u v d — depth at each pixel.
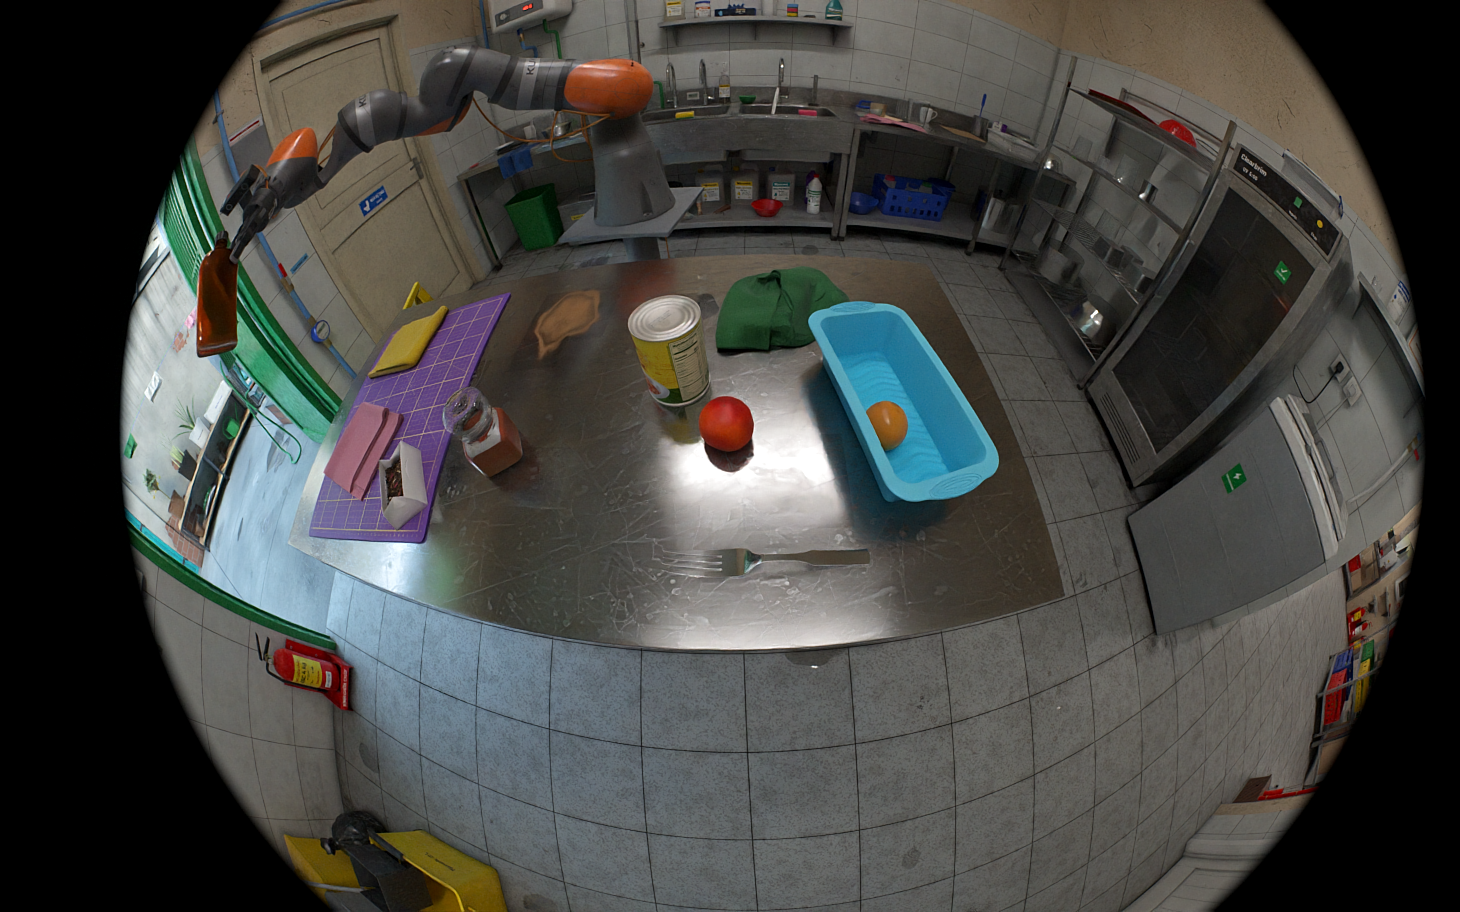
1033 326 1.841
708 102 1.821
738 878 0.523
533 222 2.019
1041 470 1.299
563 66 0.460
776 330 0.469
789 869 0.548
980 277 2.090
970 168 2.238
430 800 0.453
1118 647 0.858
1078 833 0.448
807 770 0.749
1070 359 1.701
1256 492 0.483
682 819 0.640
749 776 0.736
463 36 0.880
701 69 1.501
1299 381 0.416
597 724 0.787
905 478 0.379
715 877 0.521
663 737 0.789
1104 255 1.263
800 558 0.316
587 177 2.223
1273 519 0.393
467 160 1.514
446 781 0.532
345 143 0.228
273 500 0.920
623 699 0.842
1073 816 0.505
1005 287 2.056
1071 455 1.342
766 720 0.836
